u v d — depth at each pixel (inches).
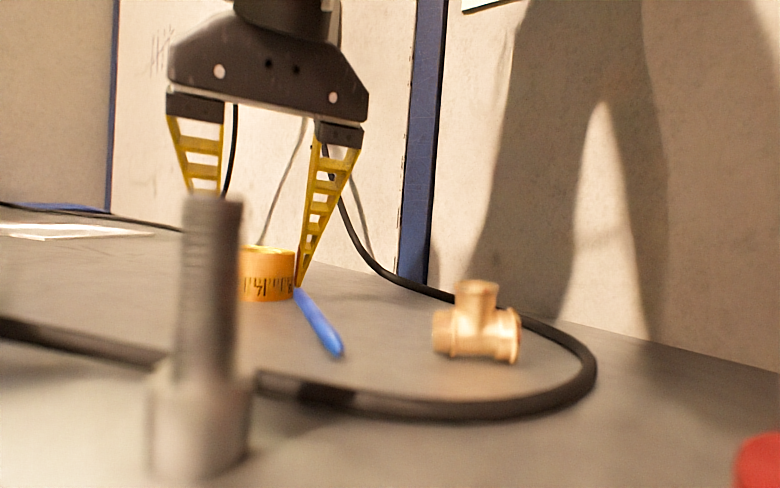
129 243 21.57
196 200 4.46
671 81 13.39
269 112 26.63
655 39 13.68
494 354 9.28
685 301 13.06
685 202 13.10
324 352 8.75
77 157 42.12
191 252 4.51
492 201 17.10
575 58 15.19
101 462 4.54
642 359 11.15
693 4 13.09
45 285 11.54
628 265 14.03
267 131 26.72
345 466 4.94
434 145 18.95
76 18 41.23
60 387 6.06
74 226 24.95
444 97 18.60
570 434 6.42
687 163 13.09
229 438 4.55
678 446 6.49
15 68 38.04
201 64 9.75
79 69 41.70
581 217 14.97
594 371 8.65
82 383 6.24
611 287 14.33
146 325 9.12
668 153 13.40
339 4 22.55
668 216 13.37
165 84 35.97
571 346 10.79
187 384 4.47
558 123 15.52
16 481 4.17
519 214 16.39
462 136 18.01
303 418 5.94
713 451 6.49
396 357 8.98
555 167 15.56
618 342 12.71
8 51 37.61
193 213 4.43
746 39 12.32
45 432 4.98
